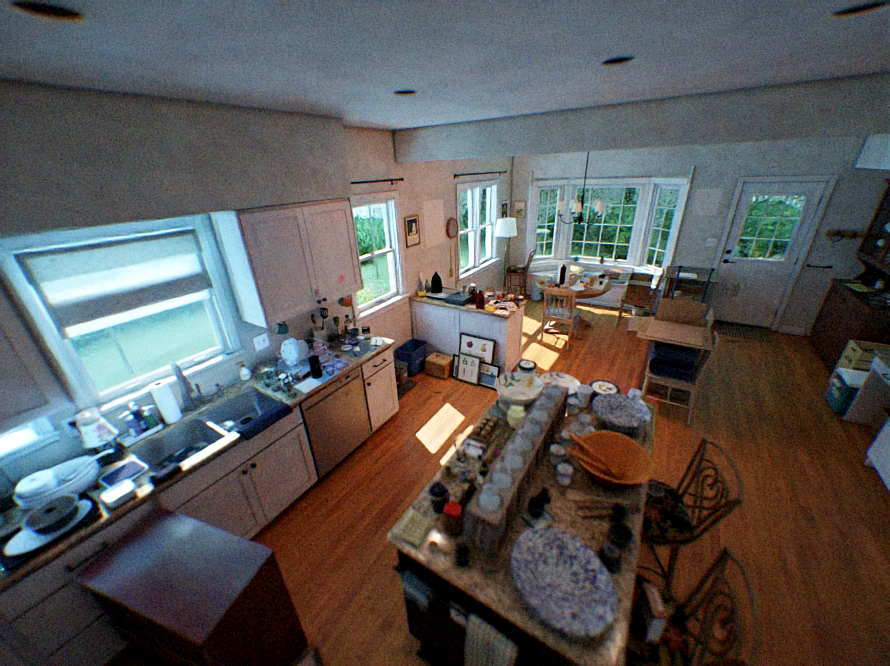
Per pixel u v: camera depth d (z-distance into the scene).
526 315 6.080
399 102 2.169
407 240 4.154
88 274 1.892
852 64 1.710
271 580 1.632
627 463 1.790
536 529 1.451
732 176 4.782
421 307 4.420
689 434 3.307
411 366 4.332
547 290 4.681
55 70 1.285
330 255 2.881
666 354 3.333
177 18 0.914
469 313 4.051
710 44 1.313
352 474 3.029
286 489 2.588
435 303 4.235
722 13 1.033
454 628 1.603
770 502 2.627
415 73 1.533
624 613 1.240
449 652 1.731
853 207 4.308
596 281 5.118
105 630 1.773
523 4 0.920
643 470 1.689
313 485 2.923
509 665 1.287
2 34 0.964
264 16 0.924
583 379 4.216
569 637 1.145
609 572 1.361
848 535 2.378
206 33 1.016
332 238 2.864
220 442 2.120
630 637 1.415
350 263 3.081
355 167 3.315
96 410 2.005
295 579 2.261
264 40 1.087
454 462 1.901
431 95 2.004
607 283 5.084
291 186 2.446
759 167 4.611
